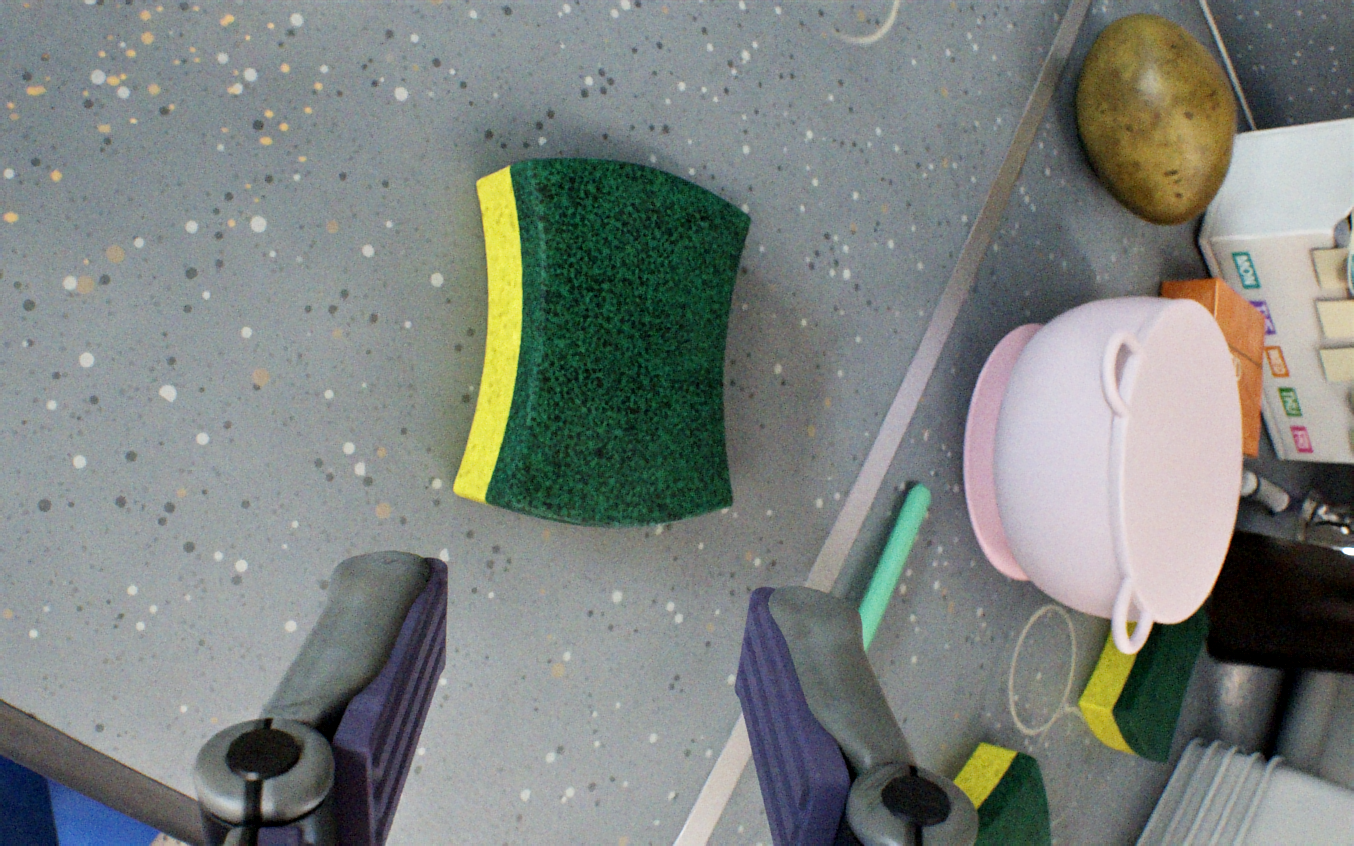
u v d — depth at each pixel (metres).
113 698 0.180
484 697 0.238
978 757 0.379
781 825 0.092
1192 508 0.350
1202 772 0.518
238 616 0.198
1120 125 0.383
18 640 0.168
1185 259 0.510
